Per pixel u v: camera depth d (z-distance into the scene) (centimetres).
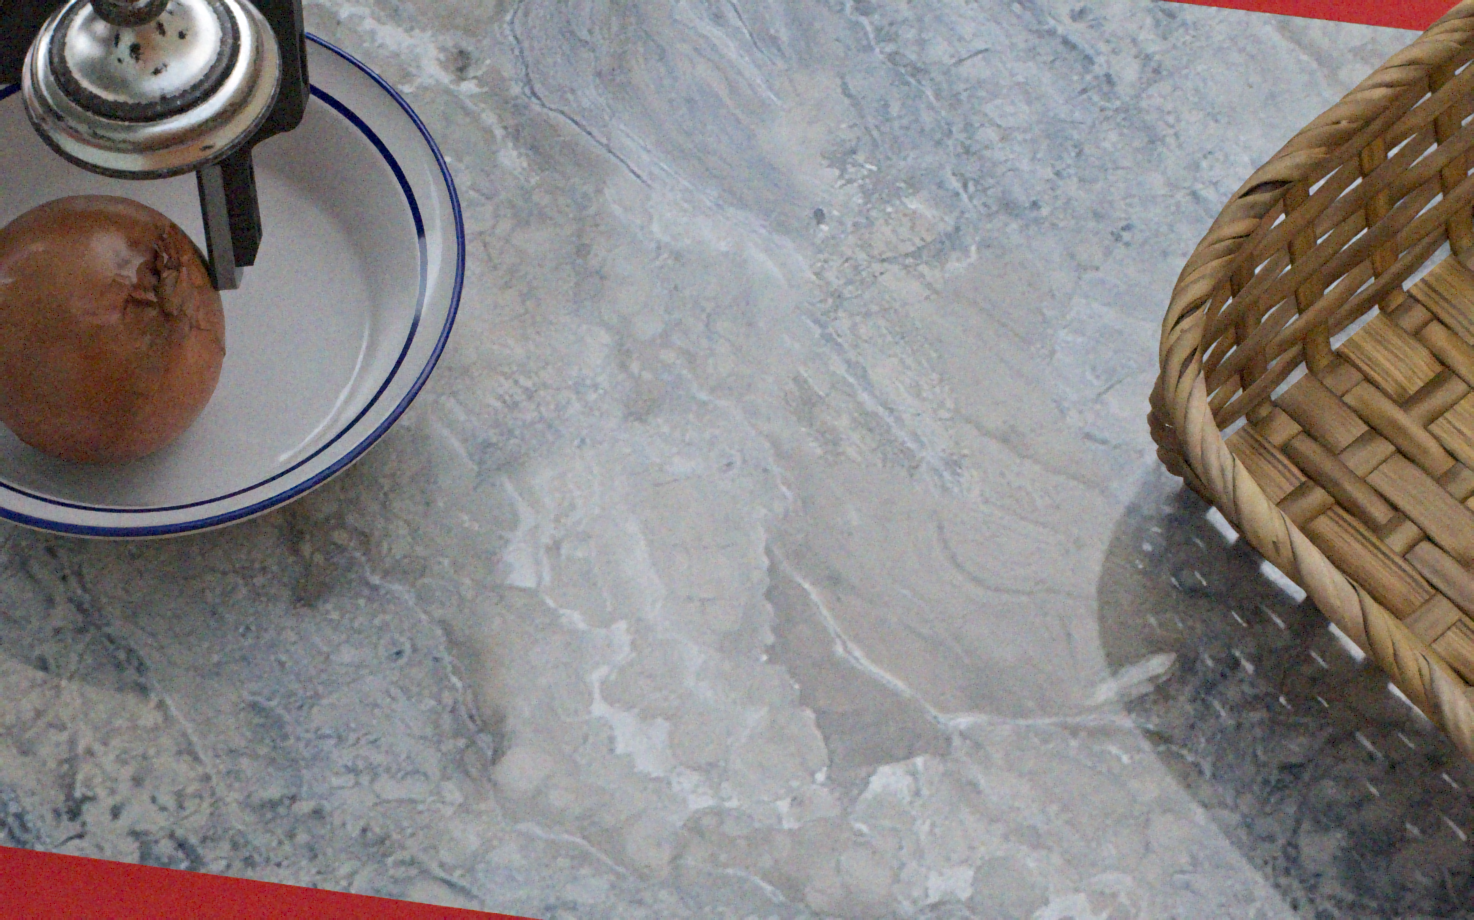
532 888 91.5
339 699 94.1
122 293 91.0
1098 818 92.9
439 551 96.5
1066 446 98.7
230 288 94.4
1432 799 93.4
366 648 94.9
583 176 103.0
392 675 94.5
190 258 93.4
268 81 83.0
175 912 90.9
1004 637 95.6
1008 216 102.7
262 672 94.5
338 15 105.8
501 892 91.4
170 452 96.6
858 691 94.6
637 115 104.2
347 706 94.0
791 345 100.2
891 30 106.0
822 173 103.3
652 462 98.1
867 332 100.5
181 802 92.5
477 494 97.5
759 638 95.4
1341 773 93.7
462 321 100.3
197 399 93.6
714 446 98.4
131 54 81.5
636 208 102.5
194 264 93.5
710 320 100.6
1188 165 103.8
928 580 96.4
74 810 92.3
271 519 96.9
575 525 97.0
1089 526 97.4
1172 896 91.8
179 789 92.7
